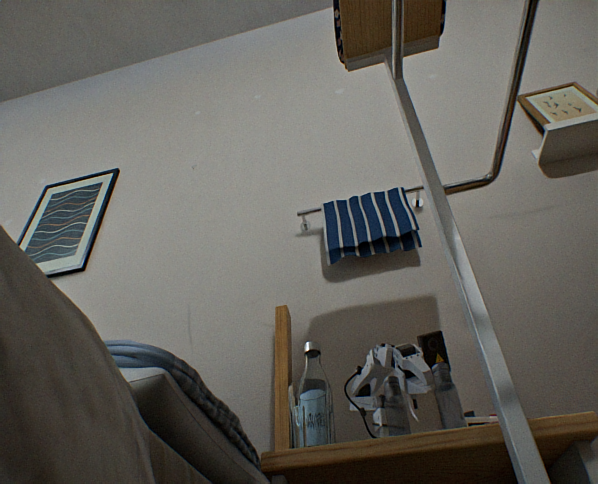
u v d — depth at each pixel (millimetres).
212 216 1466
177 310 1248
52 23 2266
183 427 504
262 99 1857
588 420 466
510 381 449
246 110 1834
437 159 1368
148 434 360
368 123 1570
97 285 1395
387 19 887
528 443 410
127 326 1257
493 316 1003
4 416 172
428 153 691
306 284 1192
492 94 1498
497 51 1648
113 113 2123
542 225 1122
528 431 417
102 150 1925
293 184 1465
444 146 1397
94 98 2285
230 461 647
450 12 1919
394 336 1033
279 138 1649
